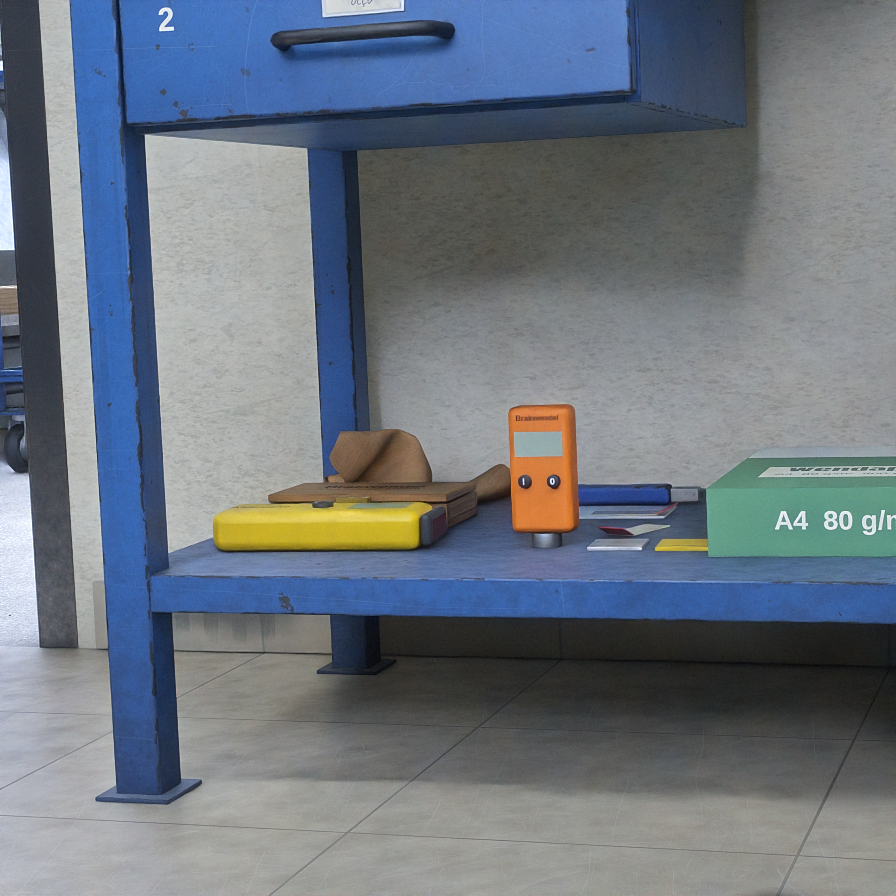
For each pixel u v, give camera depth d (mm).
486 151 2079
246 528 1706
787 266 1998
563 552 1637
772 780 1609
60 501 2268
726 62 1796
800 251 1993
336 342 2055
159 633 1628
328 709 1924
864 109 1960
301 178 2143
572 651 2100
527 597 1519
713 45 1738
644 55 1480
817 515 1555
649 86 1495
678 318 2036
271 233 2160
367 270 2131
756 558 1565
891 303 1972
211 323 2192
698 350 2034
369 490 1848
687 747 1723
